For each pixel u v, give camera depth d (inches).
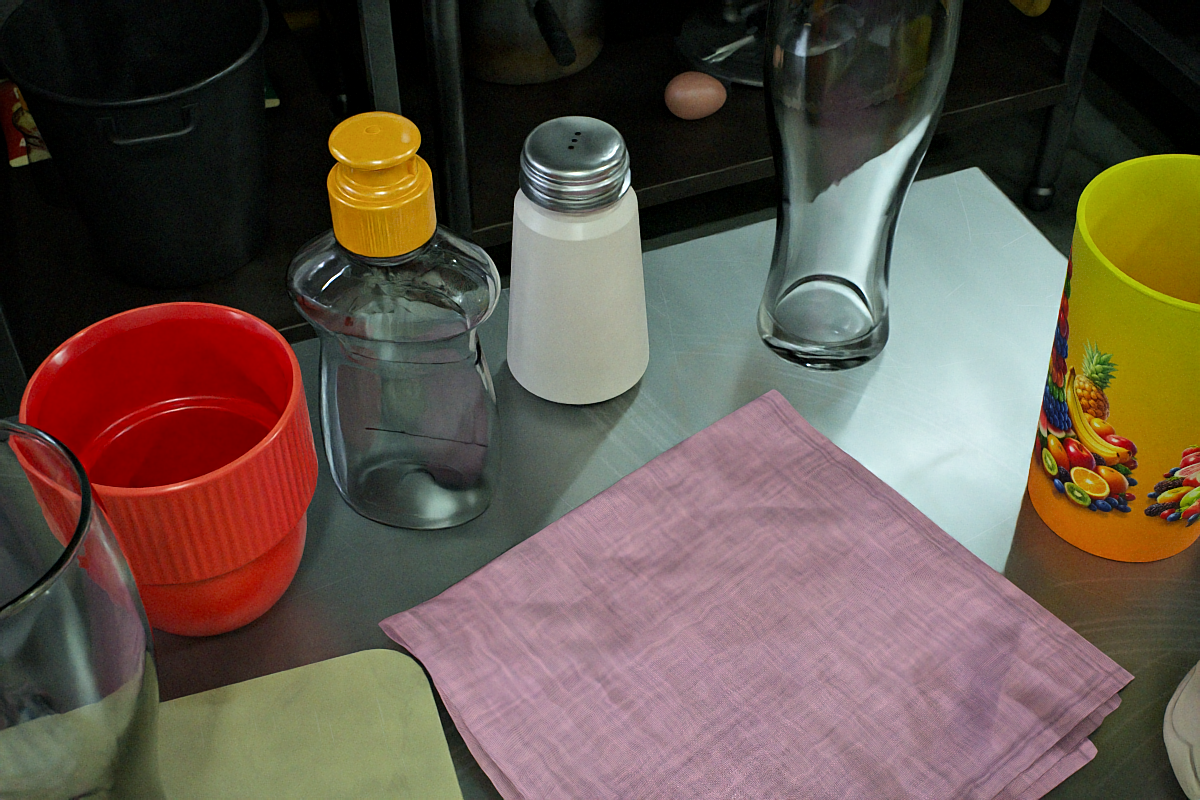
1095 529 21.67
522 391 24.43
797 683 20.30
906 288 26.16
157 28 65.31
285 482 18.89
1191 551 22.09
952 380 24.58
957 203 27.81
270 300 64.32
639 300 23.33
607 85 79.74
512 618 20.96
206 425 21.06
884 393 24.38
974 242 27.02
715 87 76.31
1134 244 21.29
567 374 23.45
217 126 59.63
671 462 22.78
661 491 22.45
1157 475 20.51
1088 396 20.28
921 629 20.91
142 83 66.55
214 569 18.82
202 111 58.59
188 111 57.96
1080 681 20.38
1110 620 21.23
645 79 80.12
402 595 21.57
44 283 65.12
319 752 19.15
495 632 20.77
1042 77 80.13
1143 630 21.11
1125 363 19.44
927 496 22.84
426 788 18.79
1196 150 89.58
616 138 21.81
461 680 20.00
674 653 20.61
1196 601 21.46
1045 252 26.83
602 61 81.33
